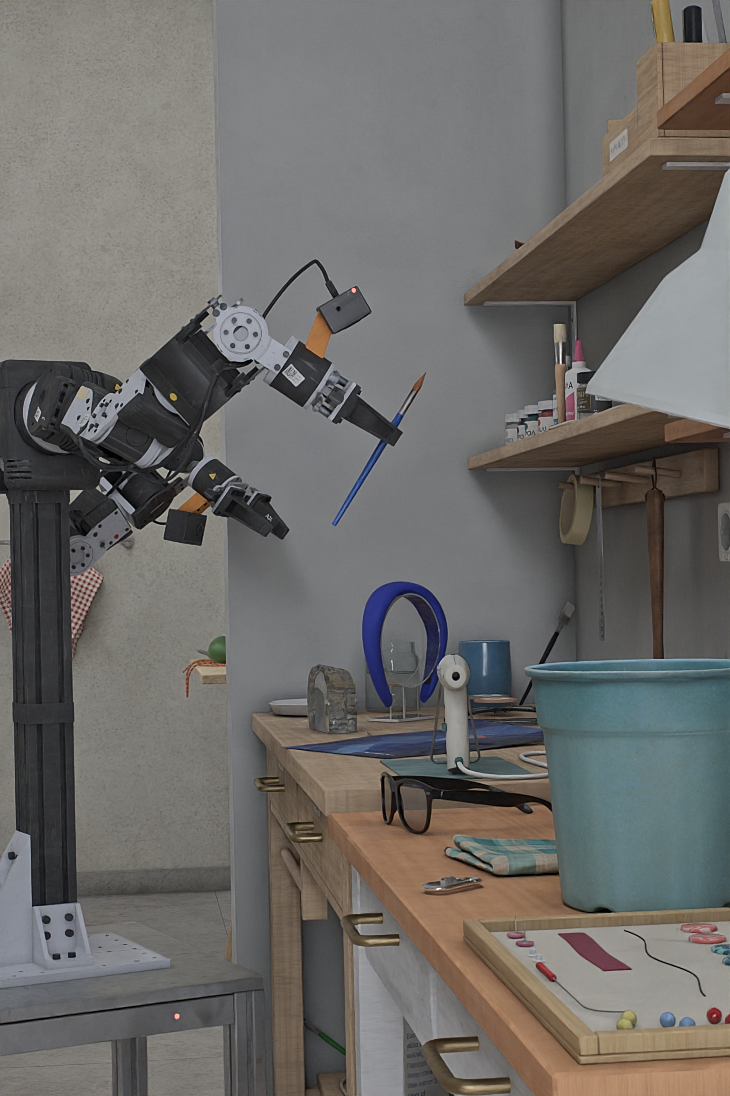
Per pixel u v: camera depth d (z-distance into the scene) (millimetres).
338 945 2881
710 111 1758
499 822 1701
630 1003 957
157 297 5882
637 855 1218
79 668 5834
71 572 2708
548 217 2940
